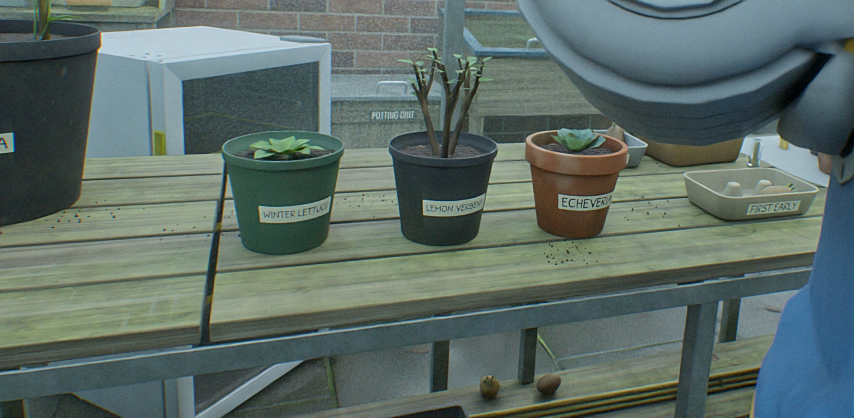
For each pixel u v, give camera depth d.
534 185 0.783
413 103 2.509
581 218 0.765
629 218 0.848
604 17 0.222
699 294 0.729
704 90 0.222
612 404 1.187
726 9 0.212
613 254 0.739
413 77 2.844
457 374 1.872
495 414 1.116
